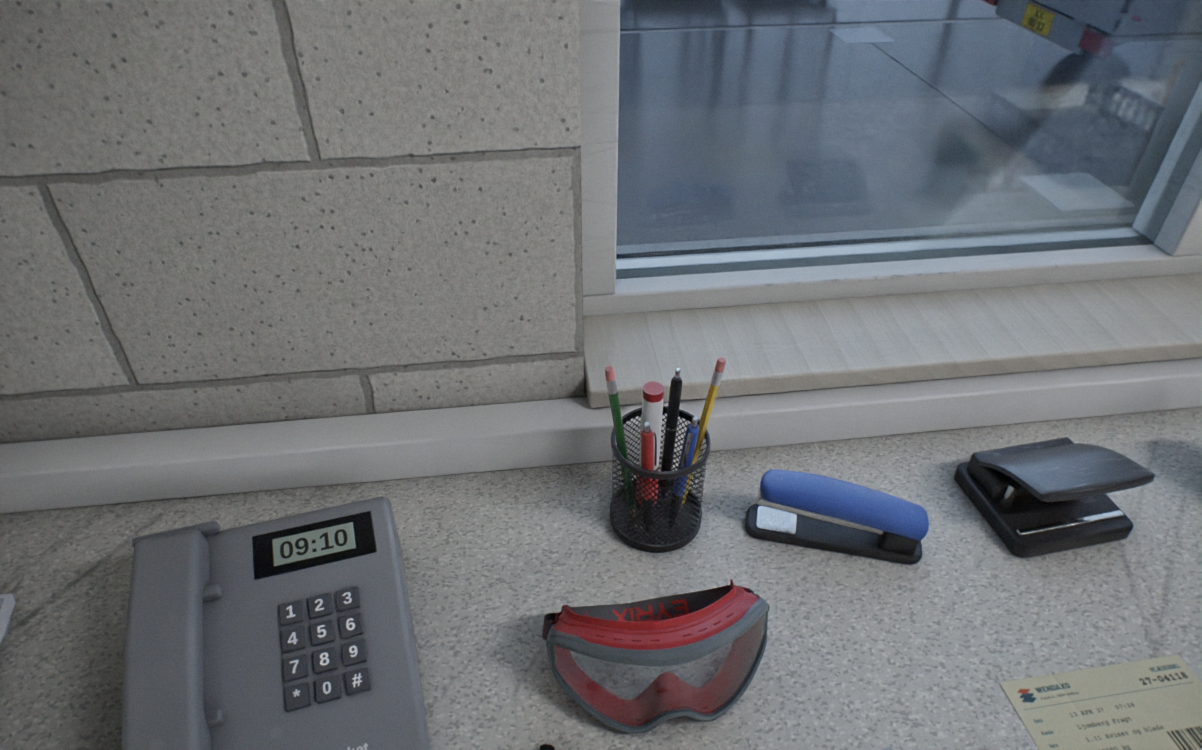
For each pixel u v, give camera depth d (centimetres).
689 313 83.5
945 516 70.6
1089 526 67.6
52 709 56.5
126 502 72.0
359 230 63.3
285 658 54.6
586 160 72.7
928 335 80.3
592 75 67.9
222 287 64.9
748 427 75.7
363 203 62.0
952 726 55.3
